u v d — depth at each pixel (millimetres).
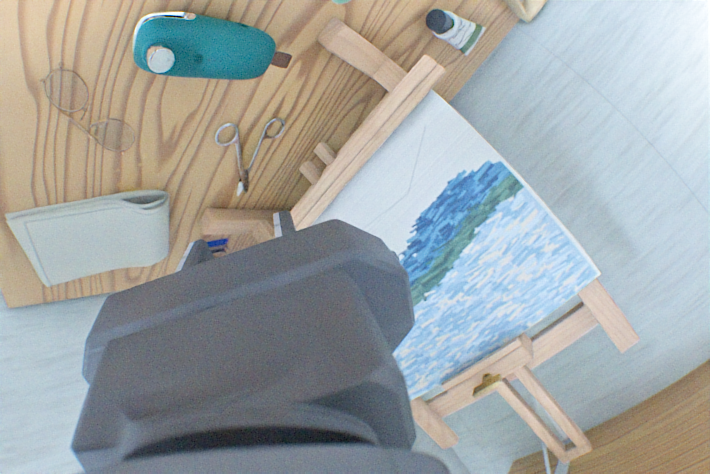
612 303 269
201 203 374
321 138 409
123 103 221
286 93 319
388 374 63
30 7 123
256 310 84
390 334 112
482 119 497
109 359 75
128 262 349
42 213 232
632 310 367
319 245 100
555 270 275
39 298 305
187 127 280
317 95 345
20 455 202
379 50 338
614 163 376
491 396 511
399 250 339
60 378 289
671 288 330
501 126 478
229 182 375
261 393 56
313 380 61
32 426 231
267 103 315
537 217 275
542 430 319
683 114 303
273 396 57
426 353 348
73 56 167
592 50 373
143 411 58
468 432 539
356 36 279
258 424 50
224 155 337
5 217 209
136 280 407
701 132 289
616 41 347
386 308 106
